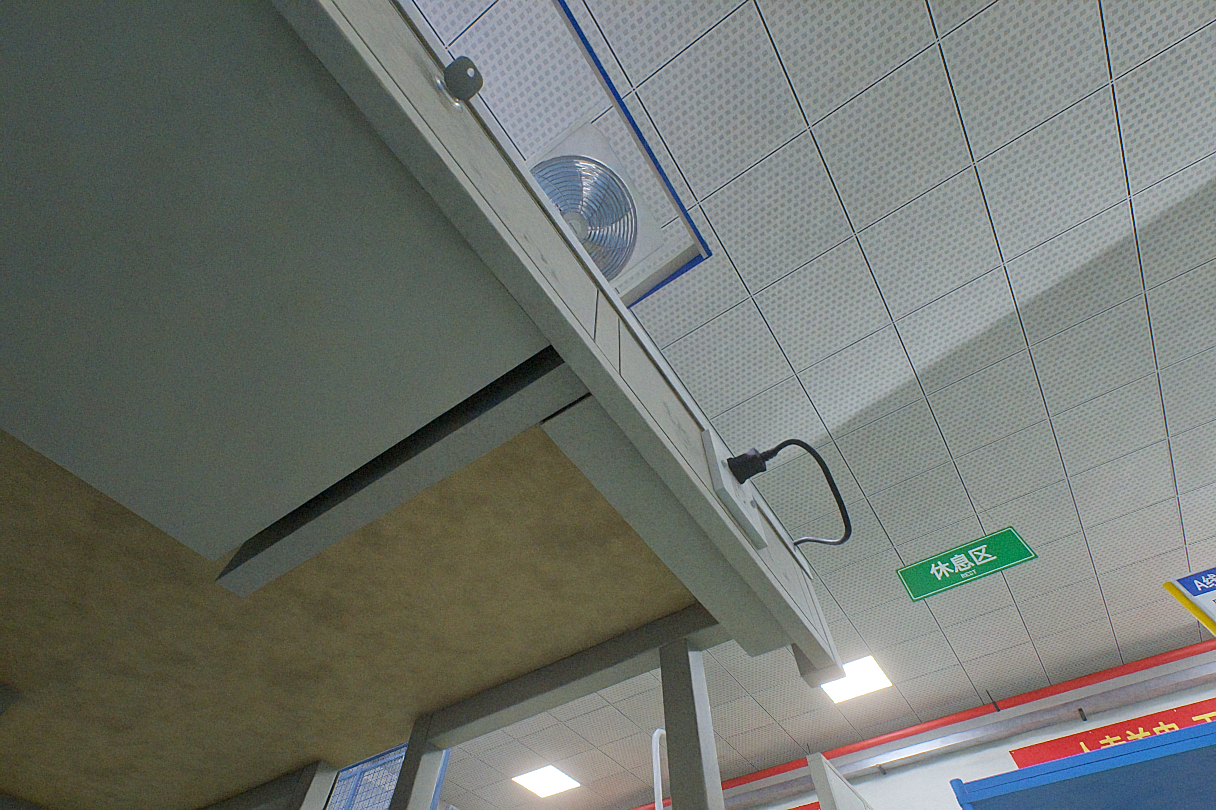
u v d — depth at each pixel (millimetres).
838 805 3423
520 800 6377
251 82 291
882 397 3358
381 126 283
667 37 2365
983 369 3247
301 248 339
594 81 2454
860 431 3497
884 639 4683
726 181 2680
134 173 316
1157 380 3284
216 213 328
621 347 425
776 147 2598
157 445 423
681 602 682
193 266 346
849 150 2605
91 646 735
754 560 460
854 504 3839
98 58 286
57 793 969
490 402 409
